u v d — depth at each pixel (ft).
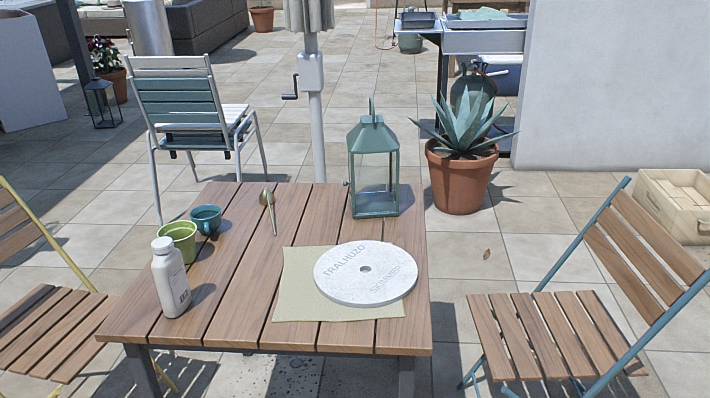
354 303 3.556
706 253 7.981
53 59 20.059
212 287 3.829
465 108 9.048
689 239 8.124
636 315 6.804
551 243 8.342
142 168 11.373
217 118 8.129
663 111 9.874
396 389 5.848
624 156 10.388
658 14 9.043
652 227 4.027
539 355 4.264
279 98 15.593
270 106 14.941
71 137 13.182
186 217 4.755
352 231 4.461
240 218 4.711
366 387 5.884
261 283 3.855
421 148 11.917
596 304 4.798
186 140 8.834
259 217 4.719
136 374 3.735
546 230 8.688
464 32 10.033
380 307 3.575
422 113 14.039
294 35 24.119
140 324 3.496
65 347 4.500
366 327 3.408
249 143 12.484
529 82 9.819
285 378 6.034
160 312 3.604
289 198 5.024
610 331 4.485
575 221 8.915
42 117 14.043
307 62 5.912
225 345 3.364
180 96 7.898
